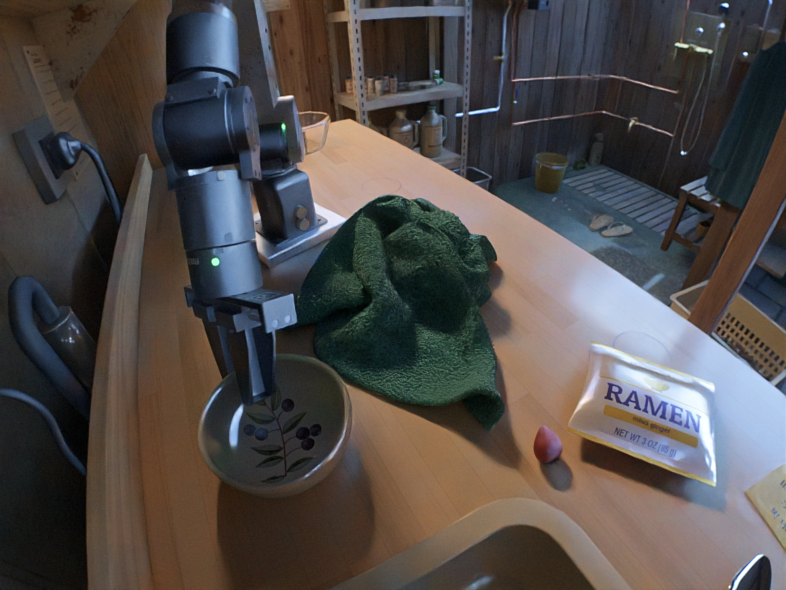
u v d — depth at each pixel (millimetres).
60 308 365
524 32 2020
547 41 2128
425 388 330
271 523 248
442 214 472
